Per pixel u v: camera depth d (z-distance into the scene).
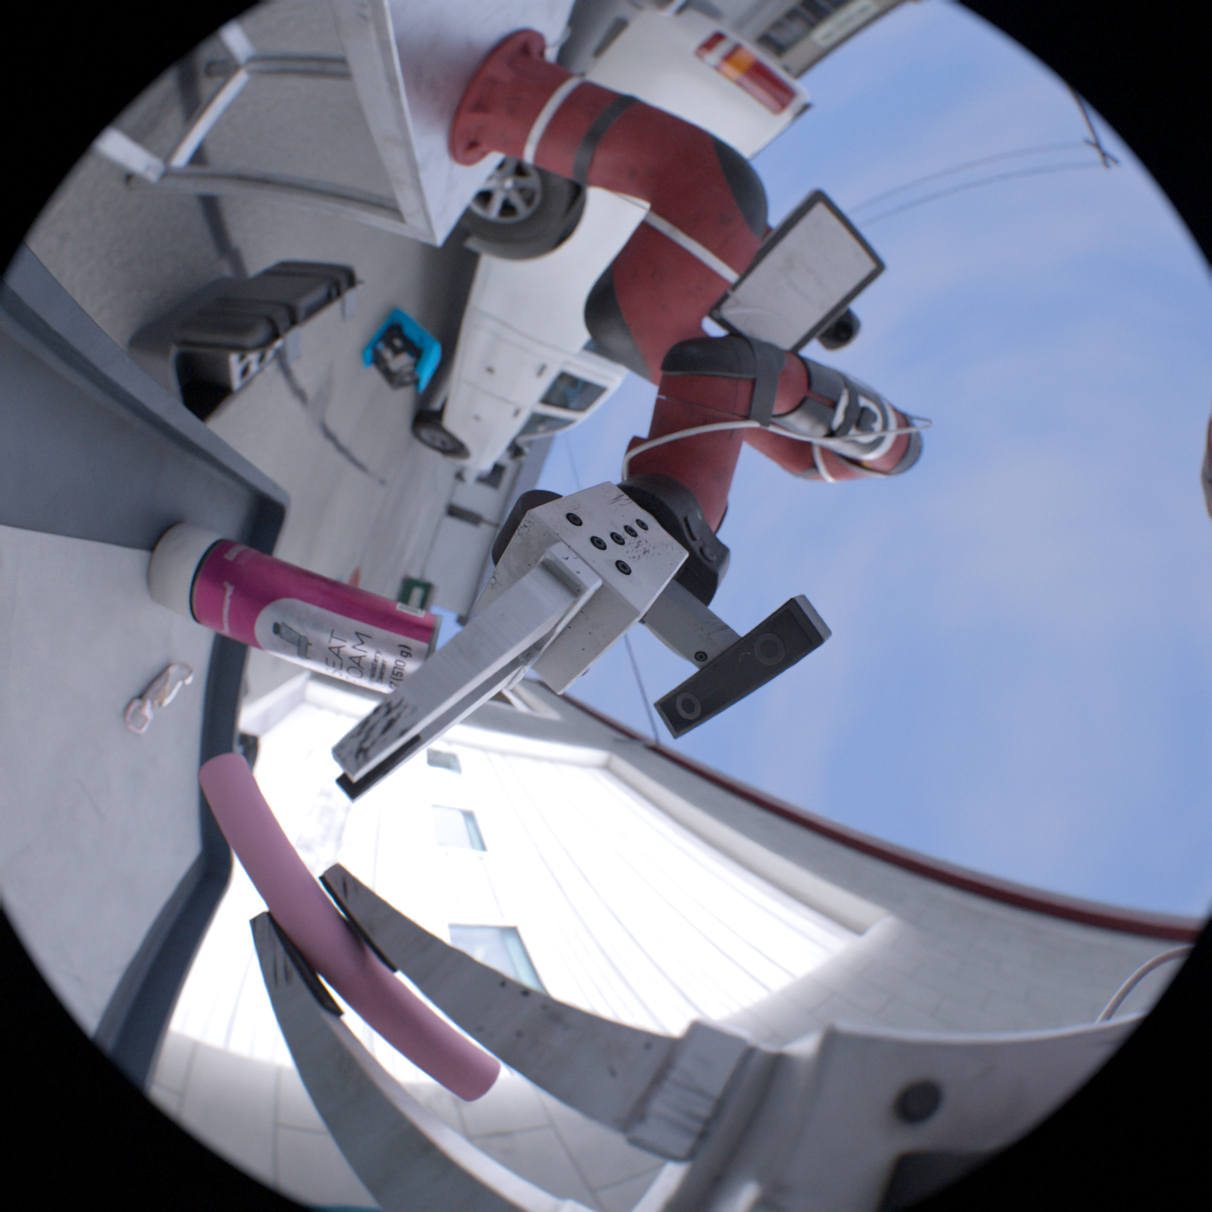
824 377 0.301
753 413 0.282
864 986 0.850
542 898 1.639
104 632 0.101
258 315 0.430
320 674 3.553
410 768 2.778
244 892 0.780
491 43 0.113
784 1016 0.755
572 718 6.501
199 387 0.616
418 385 2.160
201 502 0.186
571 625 0.165
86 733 0.081
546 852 2.158
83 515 0.074
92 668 0.091
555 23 0.127
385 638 0.219
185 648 0.202
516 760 3.948
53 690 0.058
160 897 0.121
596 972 1.148
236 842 0.052
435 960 0.051
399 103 0.122
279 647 0.190
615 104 0.204
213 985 0.349
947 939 1.041
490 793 2.845
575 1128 0.325
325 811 1.629
